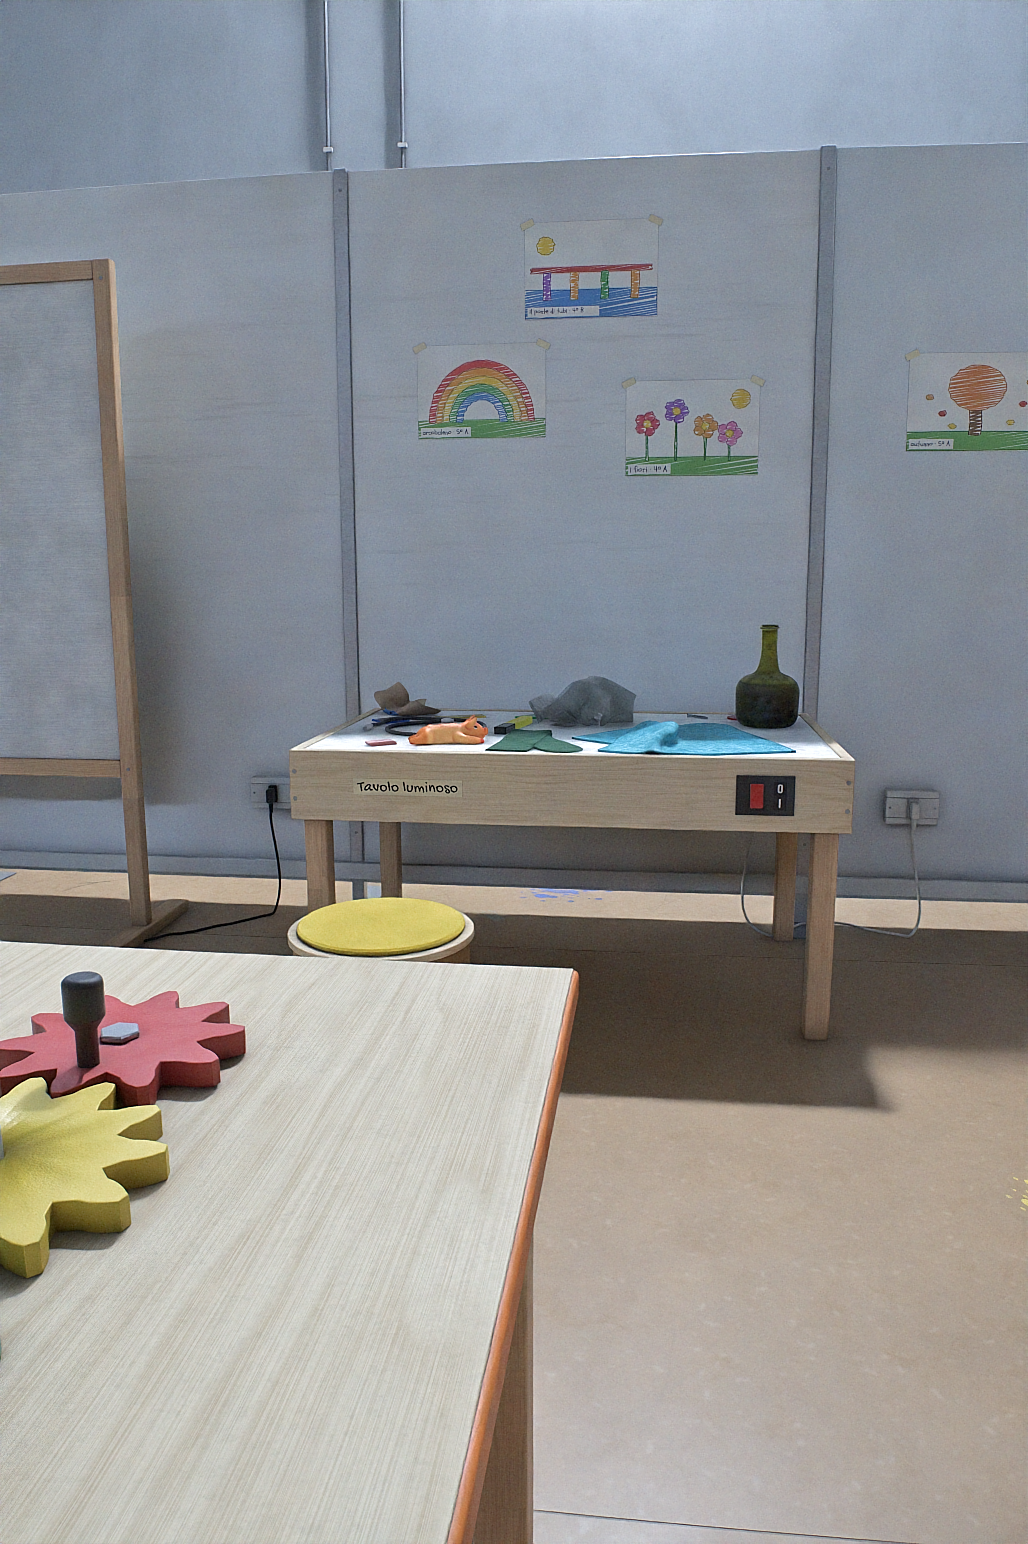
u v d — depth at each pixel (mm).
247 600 2645
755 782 1874
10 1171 480
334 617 2625
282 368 2539
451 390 2497
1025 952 2403
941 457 2386
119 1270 435
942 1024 2025
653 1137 1628
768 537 2464
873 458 2405
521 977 757
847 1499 974
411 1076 608
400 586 2591
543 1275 1305
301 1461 340
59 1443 345
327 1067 619
